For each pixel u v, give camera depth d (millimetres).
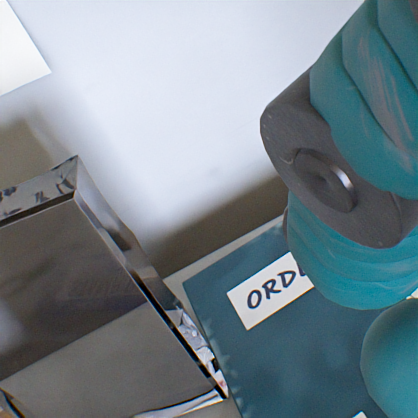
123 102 530
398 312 112
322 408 425
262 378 452
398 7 60
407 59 62
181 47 520
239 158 571
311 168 82
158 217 580
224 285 506
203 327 492
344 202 81
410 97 64
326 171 80
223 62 532
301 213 93
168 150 555
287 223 102
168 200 575
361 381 427
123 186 561
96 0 493
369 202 79
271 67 541
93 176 552
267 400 442
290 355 455
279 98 80
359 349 440
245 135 563
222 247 562
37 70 503
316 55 544
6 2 480
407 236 87
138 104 533
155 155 555
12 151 530
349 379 430
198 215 587
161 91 532
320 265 97
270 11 521
